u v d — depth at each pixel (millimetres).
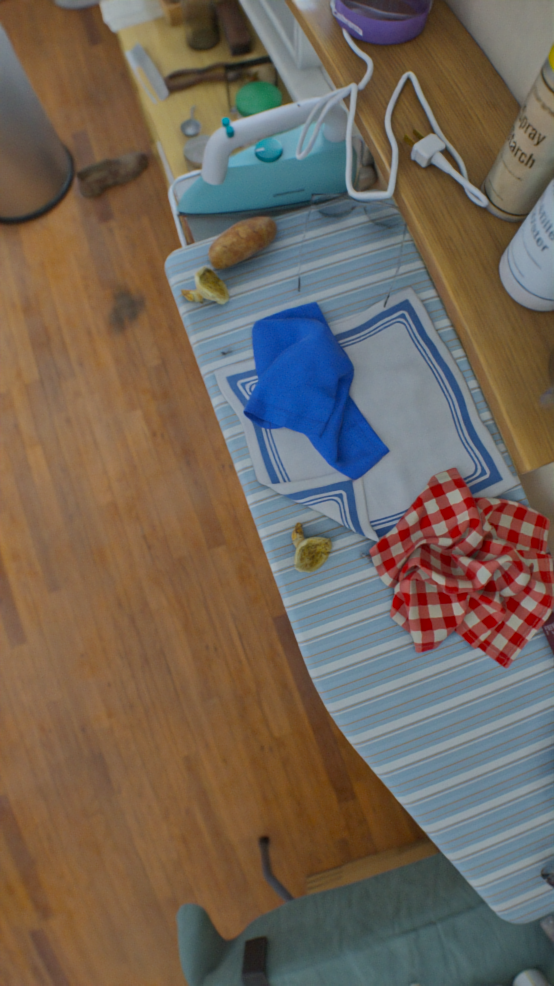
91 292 1680
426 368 715
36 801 1481
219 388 720
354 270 739
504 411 434
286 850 1457
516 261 410
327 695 667
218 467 1601
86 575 1564
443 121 471
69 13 1856
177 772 1489
